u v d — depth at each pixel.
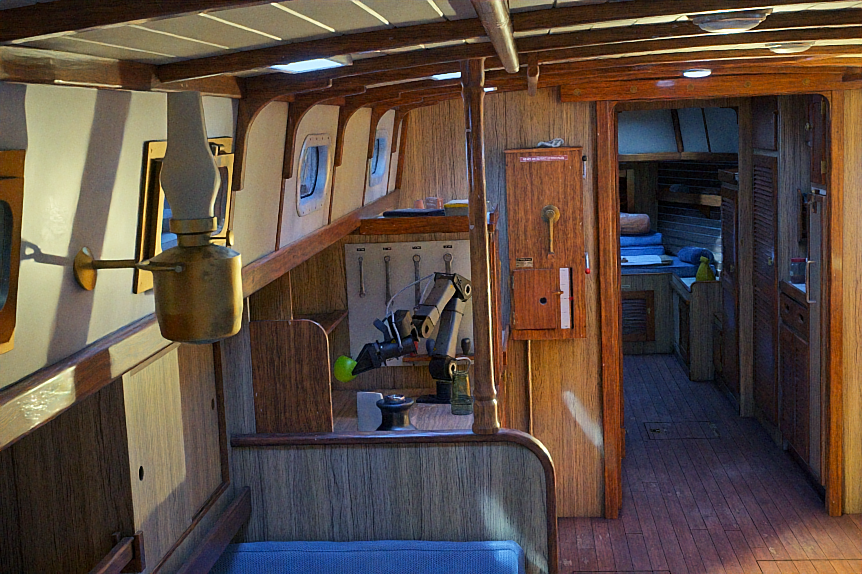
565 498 5.244
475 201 2.423
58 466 1.923
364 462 2.531
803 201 5.883
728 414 6.910
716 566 4.611
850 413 5.082
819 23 2.096
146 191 1.715
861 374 5.054
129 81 1.559
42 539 1.944
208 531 2.280
